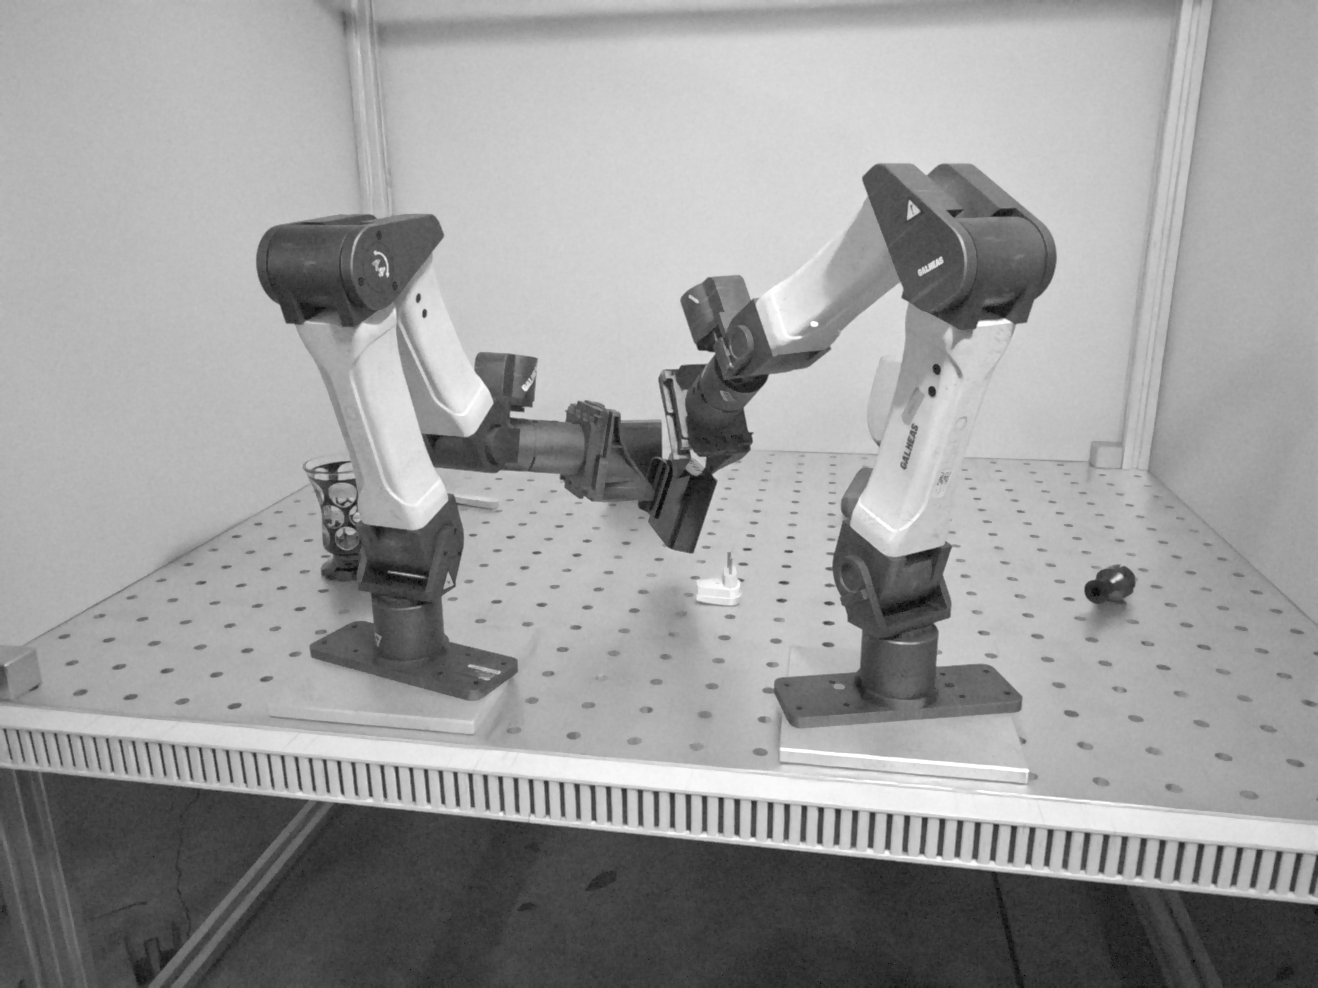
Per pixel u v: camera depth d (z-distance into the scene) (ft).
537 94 5.261
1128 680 2.966
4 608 3.199
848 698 2.729
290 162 4.751
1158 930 4.182
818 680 2.830
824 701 2.714
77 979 3.379
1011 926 5.198
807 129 5.071
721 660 3.139
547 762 2.595
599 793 2.523
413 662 2.916
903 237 2.286
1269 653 3.125
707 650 3.190
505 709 2.842
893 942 5.098
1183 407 4.657
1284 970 4.881
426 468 2.857
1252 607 3.463
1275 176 3.775
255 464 4.566
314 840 4.933
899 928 5.193
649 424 4.859
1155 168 4.799
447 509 2.939
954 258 2.164
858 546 2.656
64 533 3.438
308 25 4.859
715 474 5.144
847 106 5.006
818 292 2.686
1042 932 5.154
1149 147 4.817
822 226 5.194
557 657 3.154
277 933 5.209
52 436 3.367
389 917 5.315
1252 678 2.969
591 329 5.574
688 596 3.651
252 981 4.894
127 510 3.743
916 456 2.457
